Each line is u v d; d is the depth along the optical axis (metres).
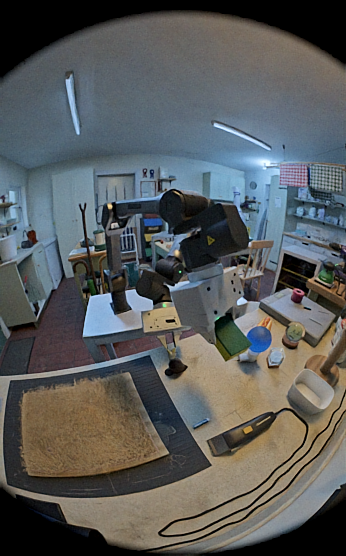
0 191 1.122
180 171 3.381
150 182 3.215
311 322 0.544
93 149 2.083
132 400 0.333
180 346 0.542
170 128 1.692
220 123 1.431
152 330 0.424
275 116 0.991
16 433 0.146
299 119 0.865
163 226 3.365
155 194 3.384
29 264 1.607
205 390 0.388
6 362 0.943
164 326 0.436
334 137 0.845
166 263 0.492
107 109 0.987
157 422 0.299
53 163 2.082
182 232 0.286
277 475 0.138
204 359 0.490
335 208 1.988
